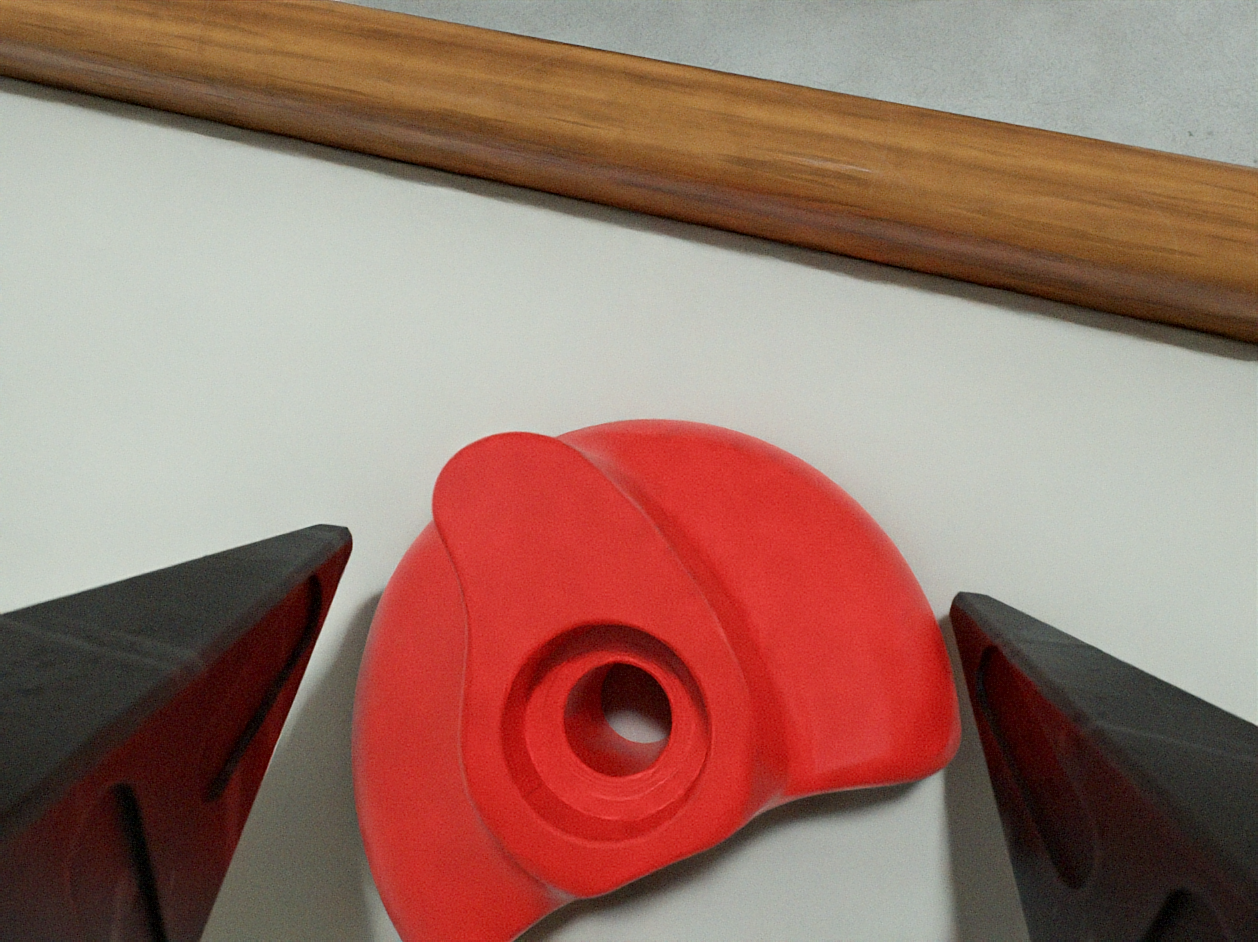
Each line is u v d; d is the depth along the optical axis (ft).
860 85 3.549
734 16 3.676
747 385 0.373
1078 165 0.325
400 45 0.371
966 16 3.543
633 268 0.389
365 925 0.354
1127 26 3.449
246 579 0.260
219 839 0.230
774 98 0.345
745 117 0.345
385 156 0.416
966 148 0.331
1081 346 0.358
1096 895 0.214
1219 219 0.315
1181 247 0.316
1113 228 0.320
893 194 0.334
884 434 0.362
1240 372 0.348
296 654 0.278
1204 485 0.343
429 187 0.409
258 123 0.420
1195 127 3.343
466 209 0.405
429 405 0.390
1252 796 0.199
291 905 0.360
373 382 0.396
